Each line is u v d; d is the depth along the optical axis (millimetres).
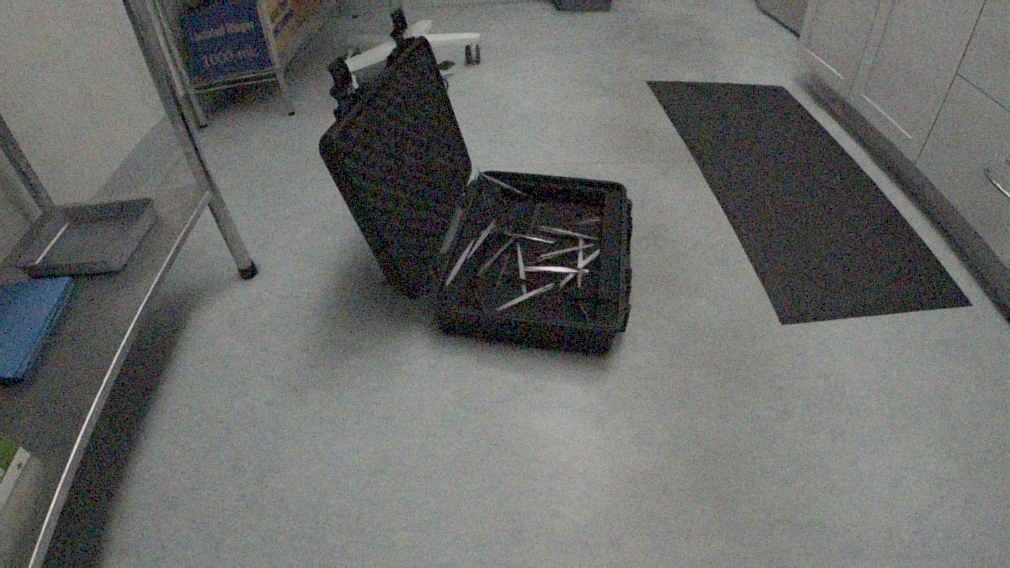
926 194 1281
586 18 2386
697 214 1254
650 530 725
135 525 721
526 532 734
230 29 1528
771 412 854
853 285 1049
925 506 691
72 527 705
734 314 1020
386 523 748
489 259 1103
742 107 1659
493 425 868
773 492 749
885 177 1380
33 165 961
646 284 1089
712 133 1524
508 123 1602
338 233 1246
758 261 1119
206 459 819
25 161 871
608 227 1102
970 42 942
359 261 1170
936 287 1032
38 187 916
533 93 1756
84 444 568
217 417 881
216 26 1510
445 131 1108
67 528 703
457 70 1932
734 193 1298
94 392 614
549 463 815
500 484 792
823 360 924
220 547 708
